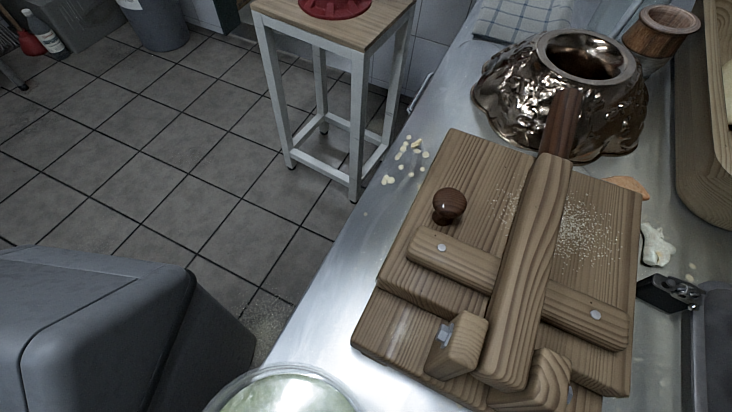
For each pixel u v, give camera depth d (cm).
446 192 34.6
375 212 46.8
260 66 200.6
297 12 95.1
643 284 39.1
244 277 133.4
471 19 71.6
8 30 202.5
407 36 108.5
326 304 40.2
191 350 72.0
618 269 34.5
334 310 39.8
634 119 49.1
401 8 96.7
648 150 53.1
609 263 34.8
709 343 38.3
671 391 35.9
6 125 173.9
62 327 42.8
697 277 42.4
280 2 97.7
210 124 175.9
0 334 41.2
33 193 152.8
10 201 150.5
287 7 96.4
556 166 33.9
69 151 165.6
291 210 149.5
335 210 149.7
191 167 161.3
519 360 24.6
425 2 145.7
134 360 53.5
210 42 212.5
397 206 47.3
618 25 60.0
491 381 25.2
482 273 31.8
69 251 66.9
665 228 45.9
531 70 50.4
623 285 33.6
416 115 56.6
